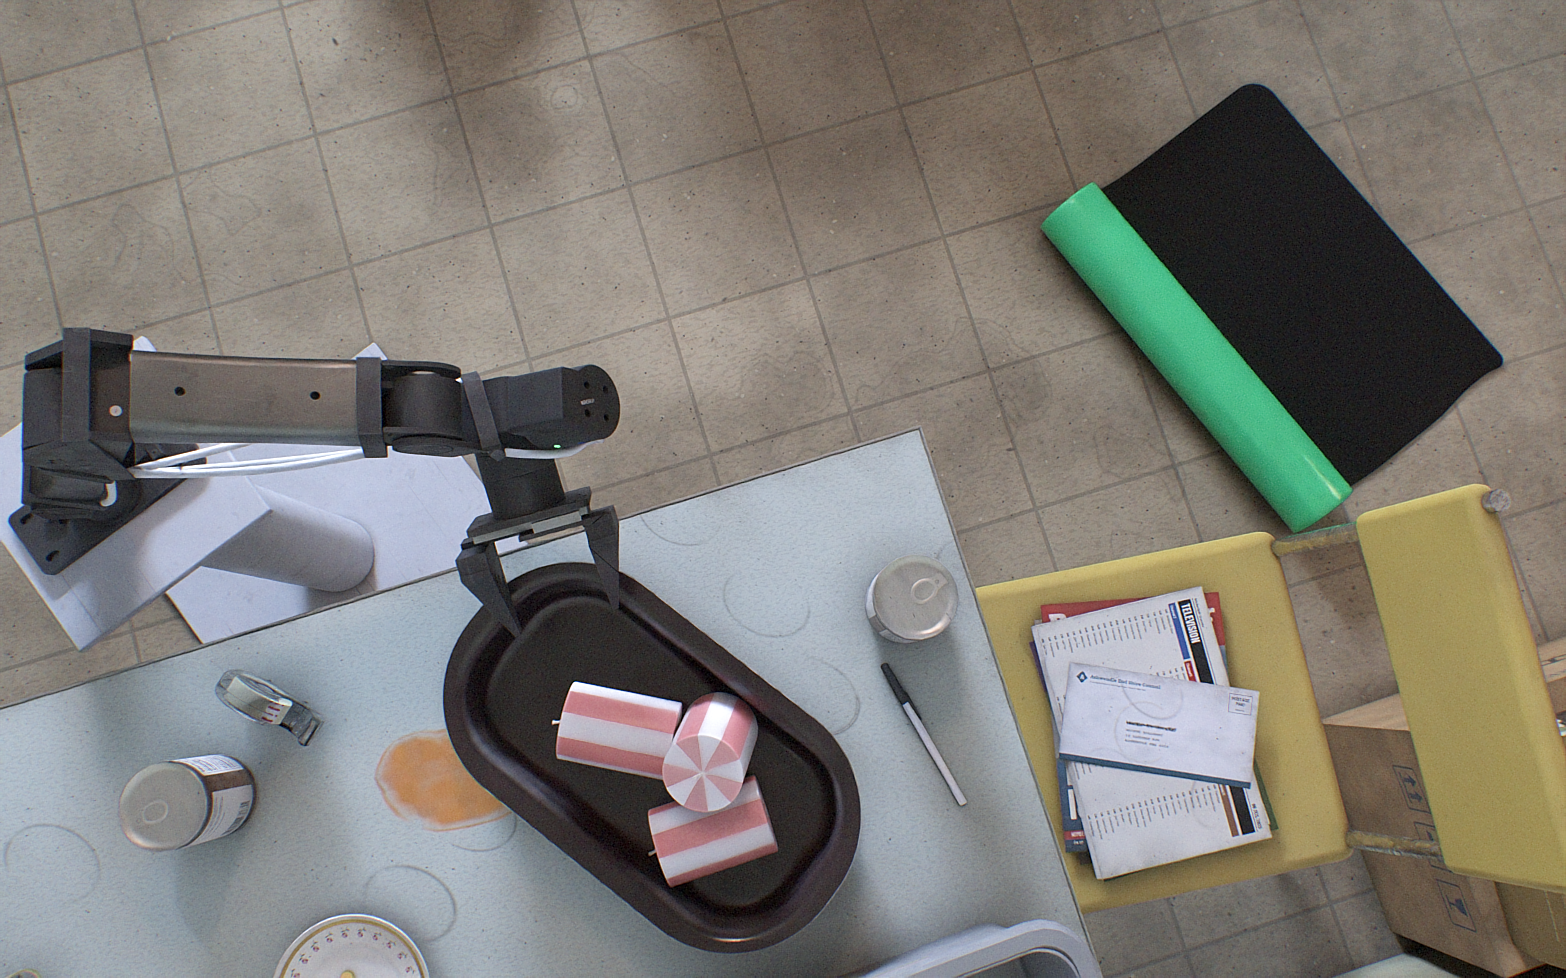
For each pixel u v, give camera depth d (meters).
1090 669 1.461
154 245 2.026
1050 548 1.969
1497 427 2.005
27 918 1.156
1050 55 2.089
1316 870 1.902
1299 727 1.477
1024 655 1.486
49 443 0.893
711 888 1.162
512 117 2.064
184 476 0.982
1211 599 1.483
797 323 2.018
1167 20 2.100
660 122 2.065
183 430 0.899
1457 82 2.089
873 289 2.028
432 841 1.170
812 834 1.170
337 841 1.169
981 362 2.012
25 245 2.024
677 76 2.077
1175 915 1.891
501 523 1.033
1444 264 2.043
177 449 1.277
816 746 1.120
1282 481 1.898
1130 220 2.044
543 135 2.060
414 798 1.174
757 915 1.139
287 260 2.025
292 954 1.139
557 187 2.047
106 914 1.157
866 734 1.188
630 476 1.980
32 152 2.047
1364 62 2.092
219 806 1.090
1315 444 1.993
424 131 2.059
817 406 1.999
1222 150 2.063
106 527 1.264
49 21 2.080
